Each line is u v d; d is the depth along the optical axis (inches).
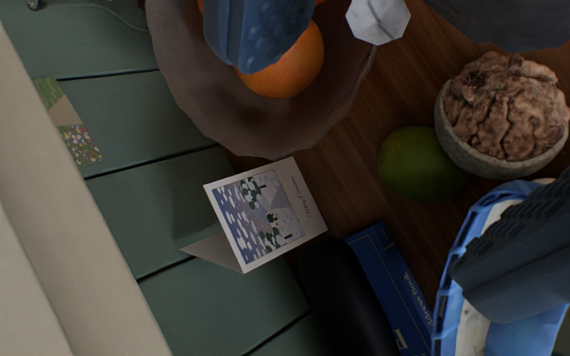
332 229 20.77
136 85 22.36
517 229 2.76
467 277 3.22
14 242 6.64
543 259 2.57
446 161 15.42
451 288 13.10
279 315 21.10
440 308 13.63
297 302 21.94
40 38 20.69
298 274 22.40
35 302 6.45
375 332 18.06
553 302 2.78
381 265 18.84
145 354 7.73
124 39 23.19
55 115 19.42
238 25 3.39
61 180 8.23
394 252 18.86
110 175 19.63
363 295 18.29
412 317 18.51
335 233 20.72
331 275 18.42
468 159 13.86
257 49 3.74
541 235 2.51
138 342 7.75
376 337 18.03
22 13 20.76
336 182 20.16
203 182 22.01
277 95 17.76
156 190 20.48
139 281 19.78
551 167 15.39
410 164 15.63
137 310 7.96
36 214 7.77
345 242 19.10
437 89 16.96
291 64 16.75
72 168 8.43
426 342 18.38
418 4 16.76
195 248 19.49
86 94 20.69
